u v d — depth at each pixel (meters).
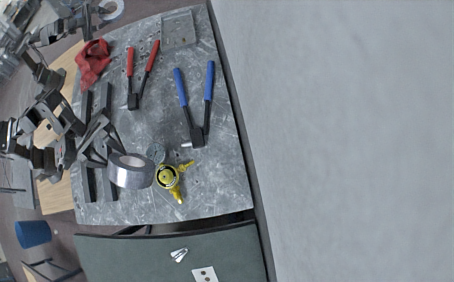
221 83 0.535
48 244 1.088
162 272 0.433
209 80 0.513
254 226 0.474
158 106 0.519
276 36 0.132
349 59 0.062
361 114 0.063
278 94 0.163
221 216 1.087
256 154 0.334
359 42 0.052
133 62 0.562
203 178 0.470
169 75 0.544
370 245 0.056
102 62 0.546
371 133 0.058
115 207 0.446
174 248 0.456
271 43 0.147
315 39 0.083
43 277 0.517
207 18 0.606
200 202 0.455
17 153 0.291
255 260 0.446
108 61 0.550
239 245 0.460
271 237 0.319
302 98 0.118
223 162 0.480
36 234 0.875
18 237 0.654
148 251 0.450
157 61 0.559
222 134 0.498
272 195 0.262
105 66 0.564
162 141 0.494
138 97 0.508
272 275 0.367
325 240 0.105
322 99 0.093
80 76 0.560
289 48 0.117
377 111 0.053
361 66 0.056
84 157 0.297
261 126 0.255
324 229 0.107
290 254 0.199
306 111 0.117
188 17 0.605
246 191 0.461
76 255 1.108
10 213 1.086
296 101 0.129
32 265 0.628
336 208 0.092
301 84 0.115
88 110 0.504
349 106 0.071
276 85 0.163
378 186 0.055
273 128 0.201
